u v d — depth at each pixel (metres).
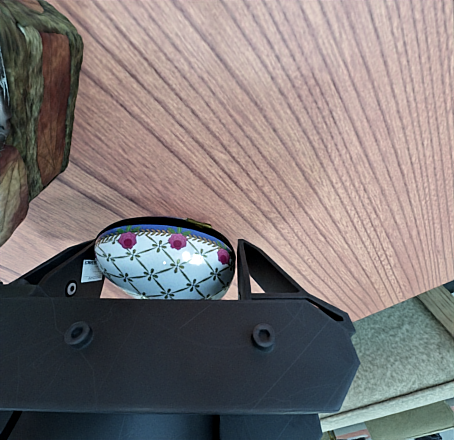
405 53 0.093
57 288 0.085
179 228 0.106
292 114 0.104
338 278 0.196
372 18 0.084
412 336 0.269
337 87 0.099
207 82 0.092
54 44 0.063
